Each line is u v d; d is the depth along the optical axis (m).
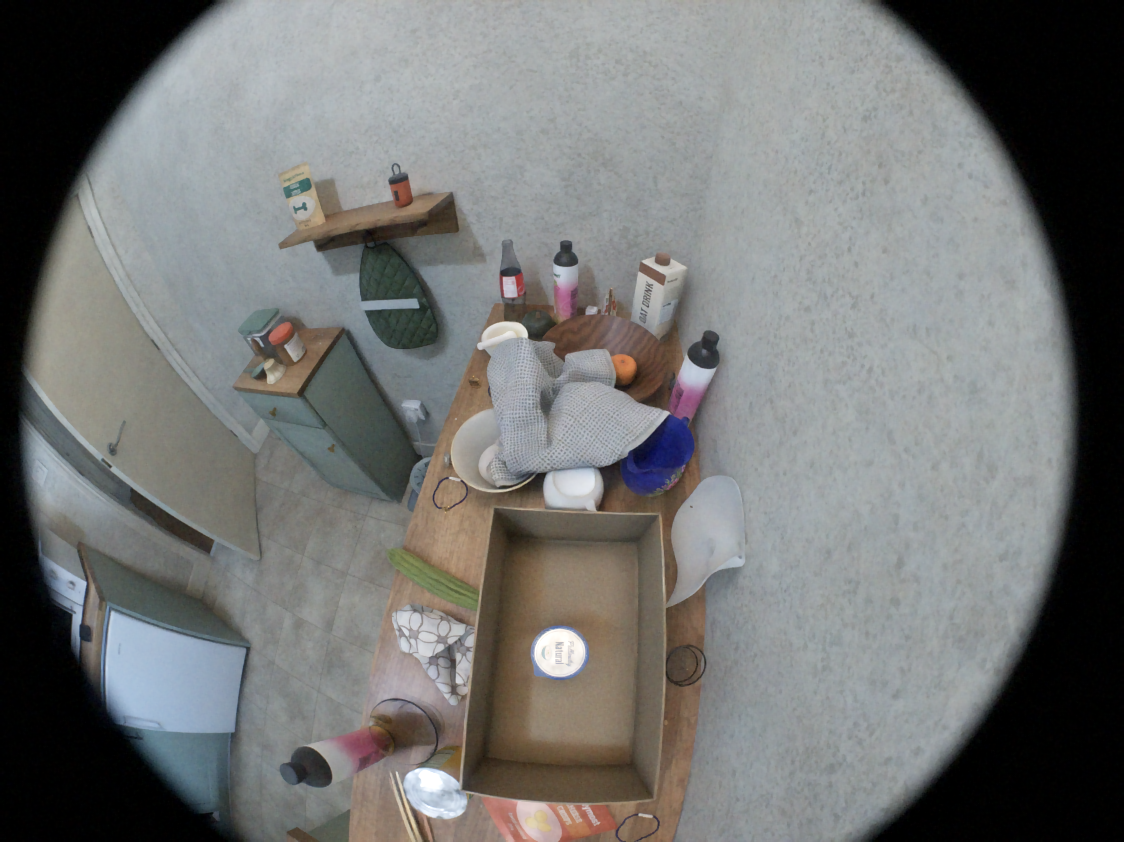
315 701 0.851
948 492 0.087
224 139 0.384
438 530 0.490
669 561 0.450
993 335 0.054
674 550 0.458
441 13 0.270
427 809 0.171
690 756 0.266
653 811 0.214
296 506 1.431
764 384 0.345
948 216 0.067
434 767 0.213
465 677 0.328
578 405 0.470
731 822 0.122
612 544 0.468
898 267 0.126
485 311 0.877
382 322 0.871
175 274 0.751
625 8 0.254
